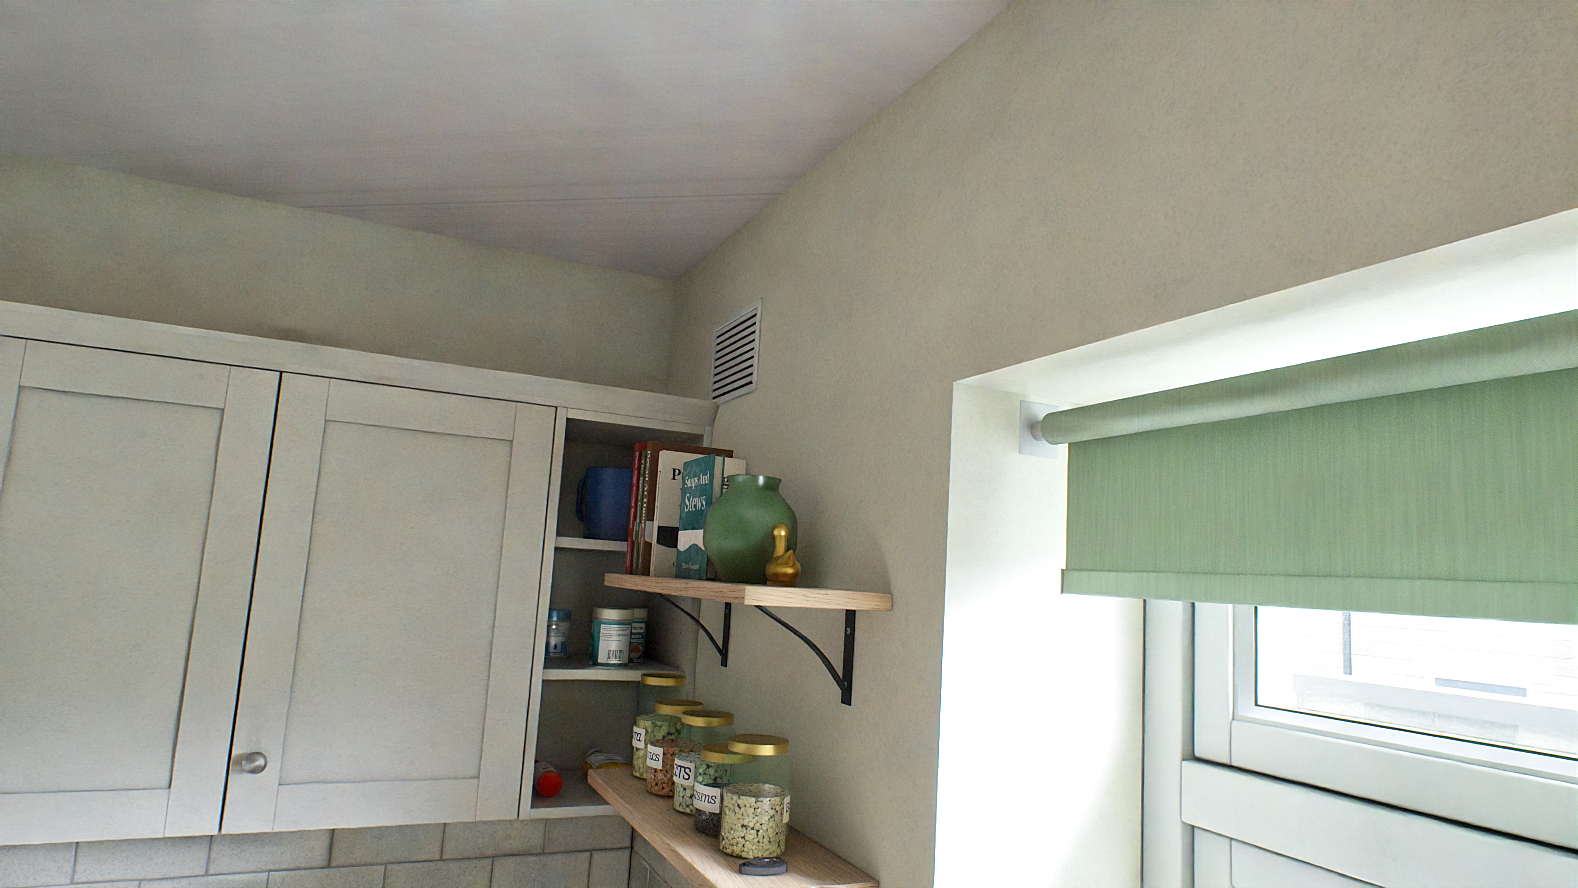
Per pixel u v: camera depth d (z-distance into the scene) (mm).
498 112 1410
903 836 1085
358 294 1888
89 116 1508
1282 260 711
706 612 1755
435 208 1816
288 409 1521
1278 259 714
